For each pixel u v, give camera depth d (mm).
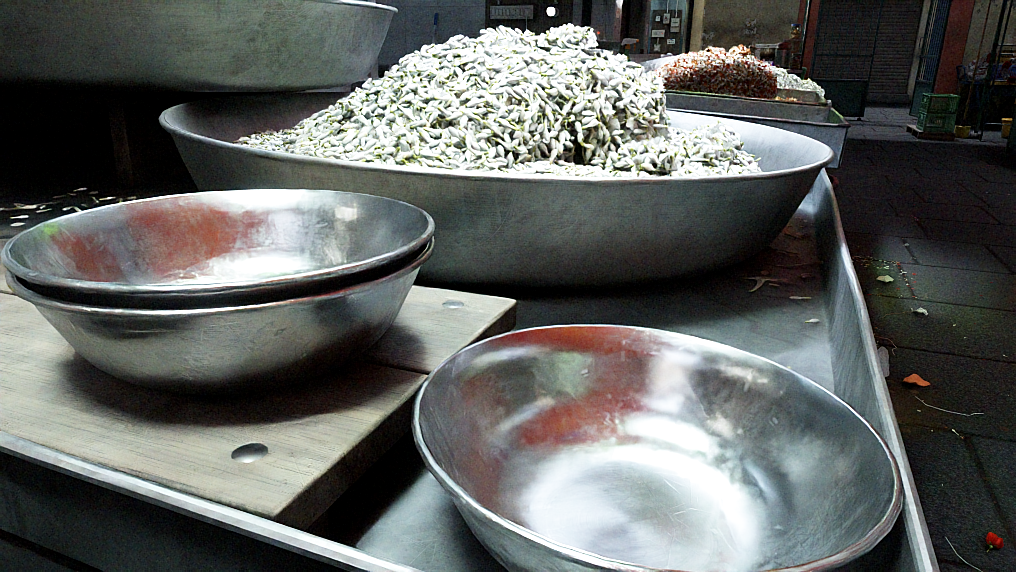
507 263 609
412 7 5712
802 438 359
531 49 841
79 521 295
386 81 864
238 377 324
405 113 738
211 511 254
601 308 638
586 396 419
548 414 409
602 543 333
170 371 315
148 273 435
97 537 294
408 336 433
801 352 567
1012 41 10740
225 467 295
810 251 864
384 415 340
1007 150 7930
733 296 689
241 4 839
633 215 592
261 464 297
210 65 861
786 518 340
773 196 668
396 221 444
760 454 376
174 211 456
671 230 619
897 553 275
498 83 767
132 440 314
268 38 886
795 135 958
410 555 322
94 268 404
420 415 313
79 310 290
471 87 788
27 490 302
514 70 781
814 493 336
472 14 5545
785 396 376
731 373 401
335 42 978
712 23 12204
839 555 239
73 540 301
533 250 600
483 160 672
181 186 1020
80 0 760
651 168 698
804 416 363
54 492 295
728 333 597
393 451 402
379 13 1055
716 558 328
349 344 349
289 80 955
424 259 366
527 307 630
